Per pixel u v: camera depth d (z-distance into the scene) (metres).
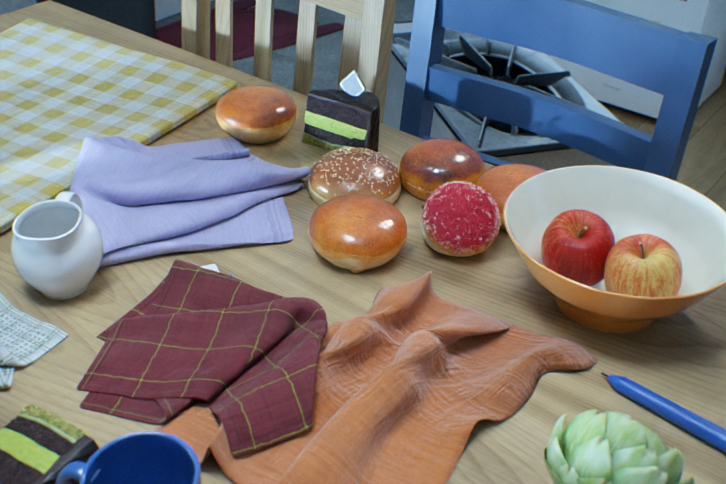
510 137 2.107
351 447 0.756
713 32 2.863
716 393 0.865
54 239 0.881
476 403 0.834
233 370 0.844
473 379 0.862
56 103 1.288
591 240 0.917
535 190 0.996
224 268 1.000
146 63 1.387
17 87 1.323
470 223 0.991
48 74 1.362
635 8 2.827
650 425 0.827
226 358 0.856
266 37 1.498
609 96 3.012
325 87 3.126
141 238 0.998
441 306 0.955
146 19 2.900
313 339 0.856
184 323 0.907
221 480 0.759
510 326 0.933
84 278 0.927
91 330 0.908
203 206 1.055
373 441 0.777
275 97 1.231
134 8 2.861
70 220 0.969
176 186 1.066
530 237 0.977
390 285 0.985
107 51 1.421
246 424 0.776
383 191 1.094
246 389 0.810
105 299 0.949
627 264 0.889
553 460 0.699
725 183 2.685
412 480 0.763
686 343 0.923
